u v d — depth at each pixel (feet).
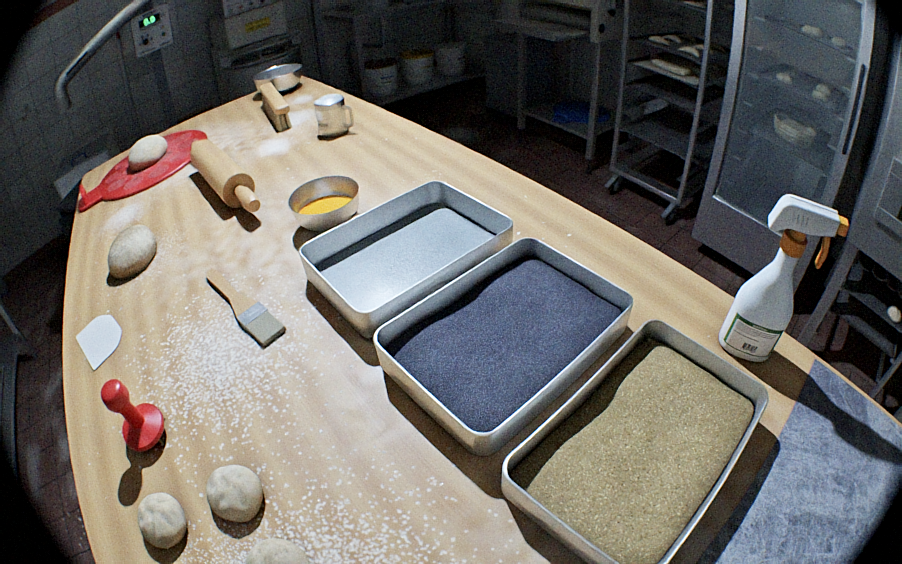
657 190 7.238
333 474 1.356
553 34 6.310
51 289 6.599
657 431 1.345
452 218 2.382
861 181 4.175
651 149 8.407
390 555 1.138
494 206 2.509
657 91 6.623
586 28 6.839
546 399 1.472
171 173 3.131
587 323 1.723
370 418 1.531
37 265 7.314
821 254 1.228
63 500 3.302
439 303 1.816
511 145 9.645
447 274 1.918
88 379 1.584
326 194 2.547
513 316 1.787
